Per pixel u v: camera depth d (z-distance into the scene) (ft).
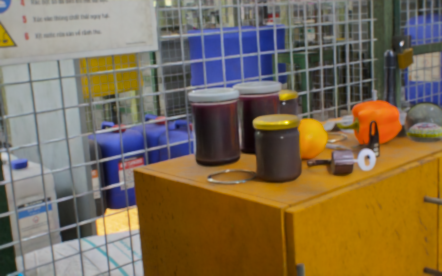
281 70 11.543
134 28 3.395
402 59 5.022
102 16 3.254
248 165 3.255
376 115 3.444
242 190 2.796
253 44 11.038
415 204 3.106
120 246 5.003
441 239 3.328
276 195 2.686
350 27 24.058
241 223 2.727
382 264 2.962
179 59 15.583
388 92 4.519
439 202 3.087
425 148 3.383
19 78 9.581
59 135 8.884
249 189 2.805
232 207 2.754
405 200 3.038
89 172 8.524
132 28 3.386
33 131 9.547
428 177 3.163
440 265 3.353
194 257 3.050
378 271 2.946
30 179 8.270
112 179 10.526
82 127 8.375
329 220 2.643
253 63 11.099
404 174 3.005
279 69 11.474
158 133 11.002
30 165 8.606
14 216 8.158
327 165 3.149
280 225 2.539
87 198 8.581
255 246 2.684
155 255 3.325
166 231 3.199
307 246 2.562
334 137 3.830
